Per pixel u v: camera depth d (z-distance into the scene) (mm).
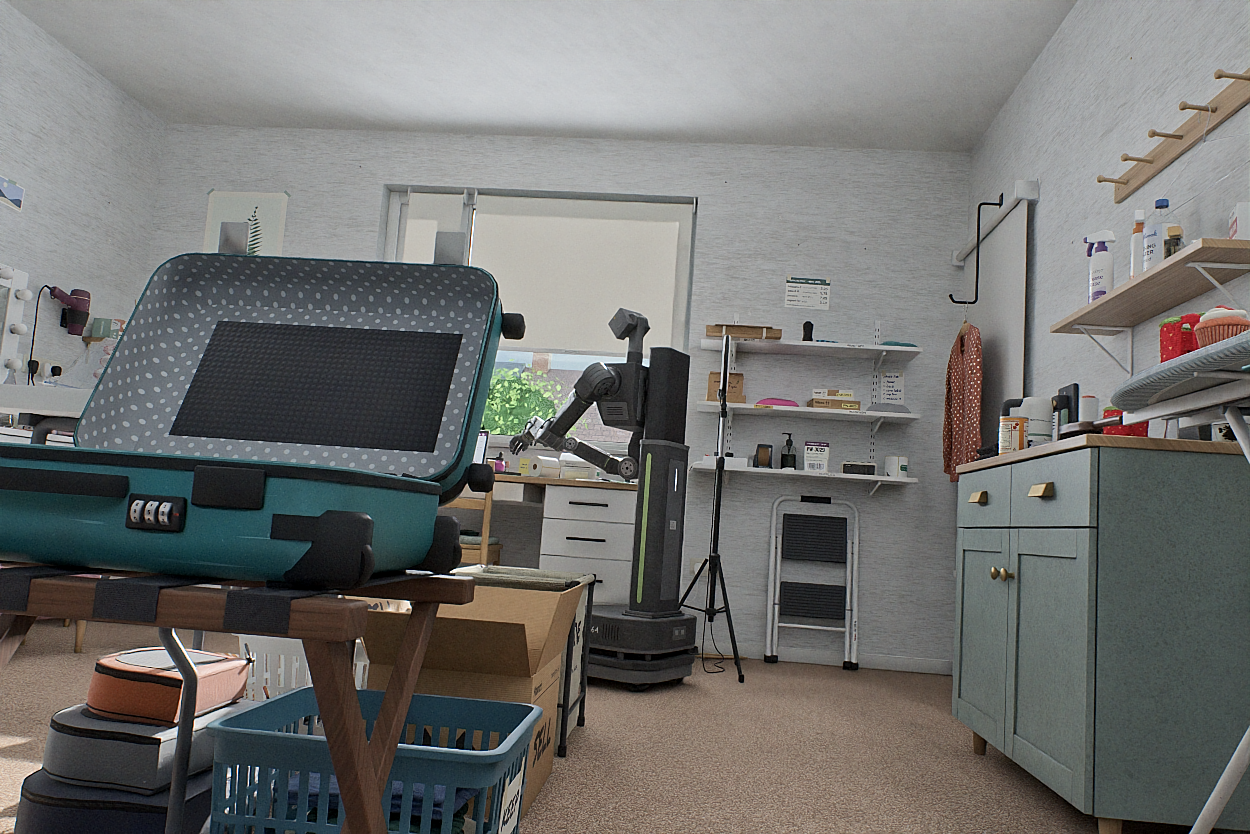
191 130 4765
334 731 796
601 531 3740
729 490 4331
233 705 1682
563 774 2085
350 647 2001
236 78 4209
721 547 4302
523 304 4540
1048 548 1997
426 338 1387
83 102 4153
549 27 3579
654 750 2368
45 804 1395
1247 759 1265
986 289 3906
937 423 4293
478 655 1746
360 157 4674
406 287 1390
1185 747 1731
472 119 4470
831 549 4197
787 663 4150
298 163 4696
